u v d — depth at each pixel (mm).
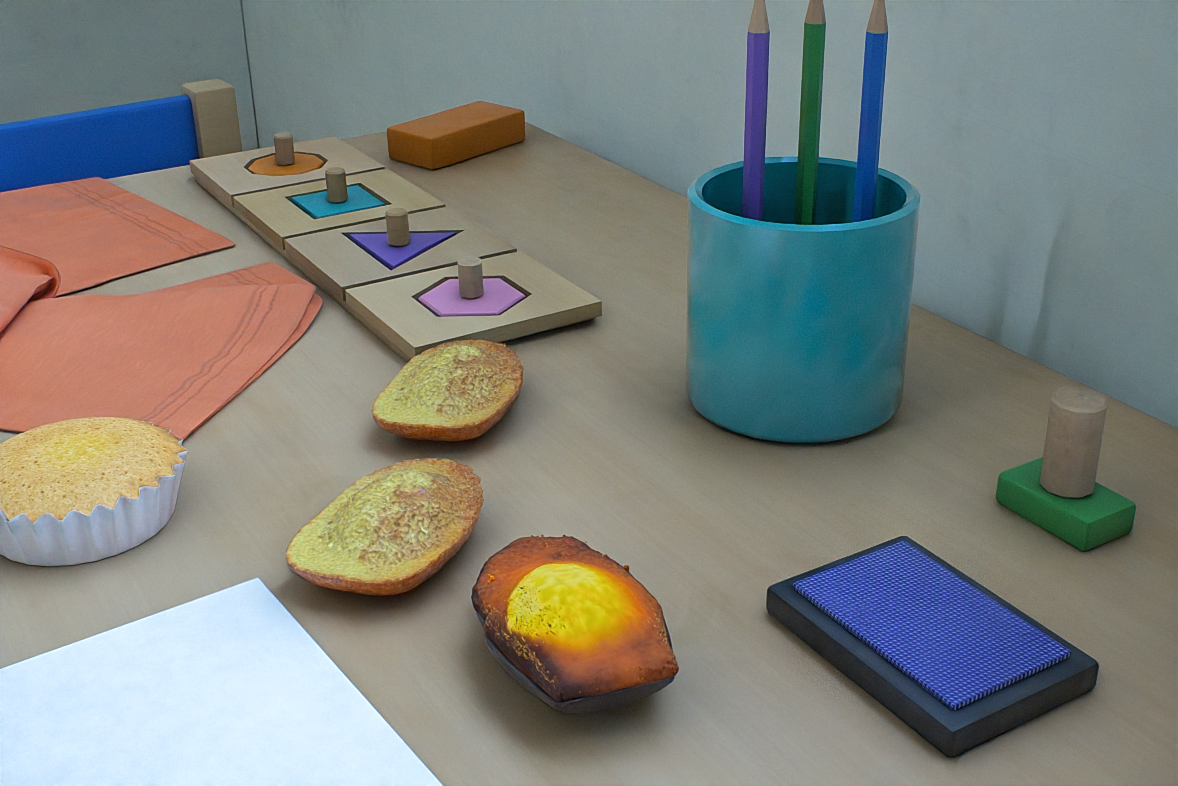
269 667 410
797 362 509
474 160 855
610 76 892
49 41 1406
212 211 777
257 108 1534
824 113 722
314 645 419
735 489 500
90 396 569
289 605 440
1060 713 388
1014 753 374
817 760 373
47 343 592
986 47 618
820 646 410
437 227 716
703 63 802
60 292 670
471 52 1053
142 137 913
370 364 597
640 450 526
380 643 422
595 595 388
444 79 1105
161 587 450
